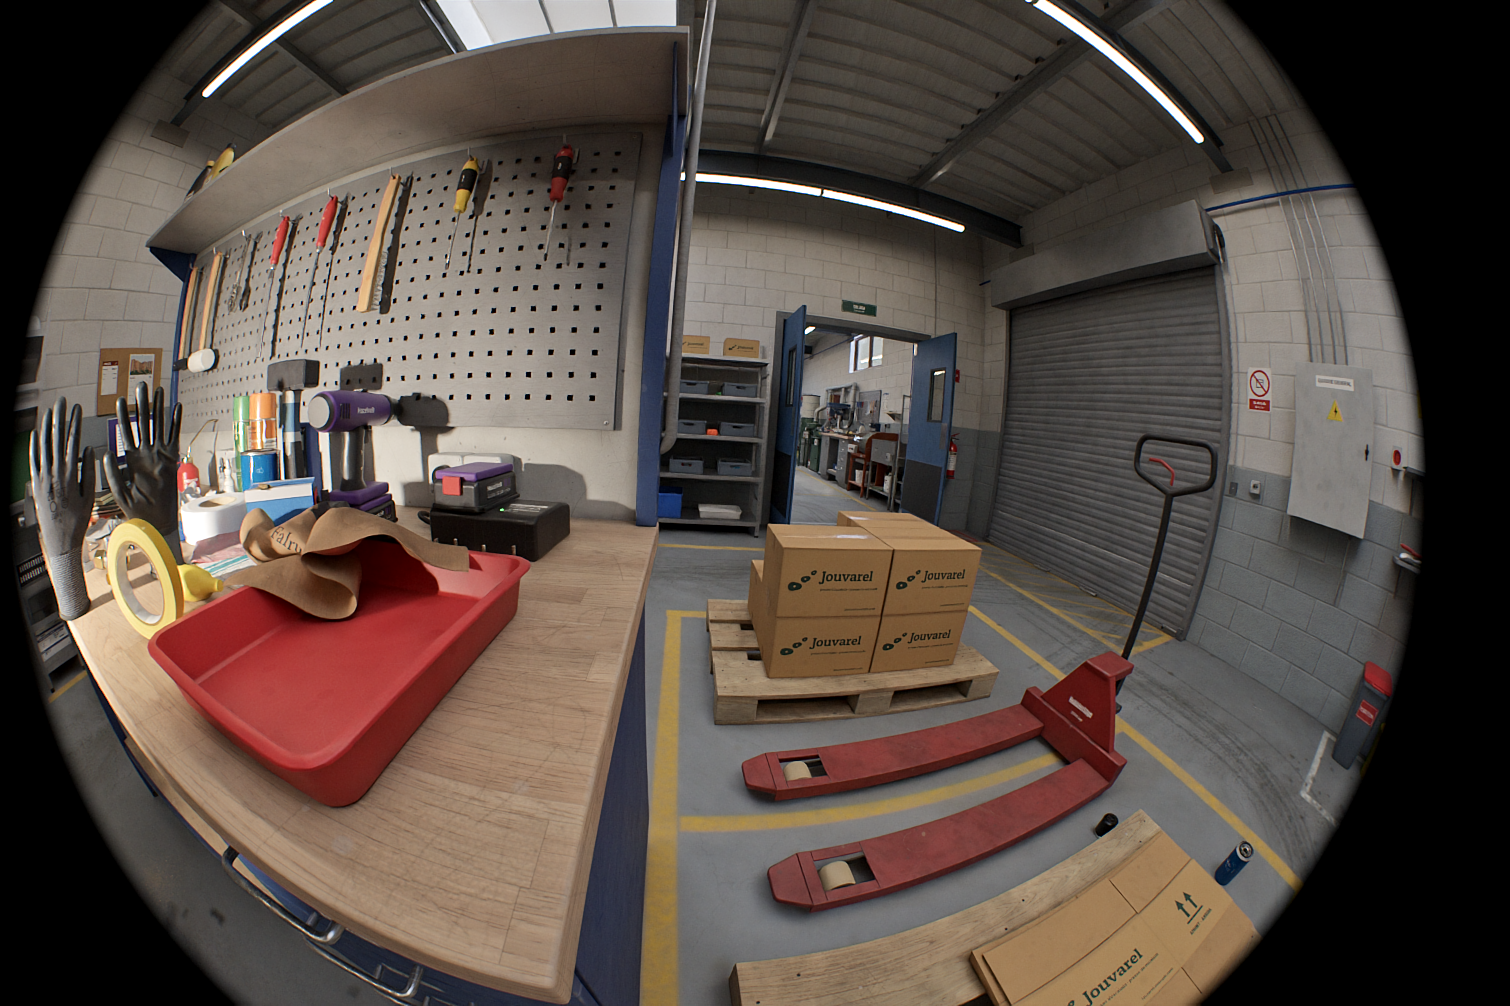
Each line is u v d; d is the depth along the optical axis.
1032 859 0.647
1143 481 2.067
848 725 1.367
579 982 0.145
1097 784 0.760
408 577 0.367
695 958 0.520
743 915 0.642
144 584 0.169
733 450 4.166
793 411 3.554
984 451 4.196
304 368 0.433
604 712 0.247
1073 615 2.153
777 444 4.150
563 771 0.191
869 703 1.396
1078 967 0.202
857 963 0.418
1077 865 0.484
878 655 1.469
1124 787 0.757
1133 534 2.133
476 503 0.482
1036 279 2.840
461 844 0.127
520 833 0.144
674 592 2.511
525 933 0.092
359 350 0.608
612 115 0.561
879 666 1.479
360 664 0.230
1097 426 2.541
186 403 0.552
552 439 0.692
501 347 0.635
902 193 3.111
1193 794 0.547
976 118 1.948
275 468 0.513
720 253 3.797
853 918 0.611
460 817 0.142
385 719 0.159
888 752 1.112
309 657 0.214
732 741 1.285
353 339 0.602
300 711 0.161
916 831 0.790
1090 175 1.989
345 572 0.285
